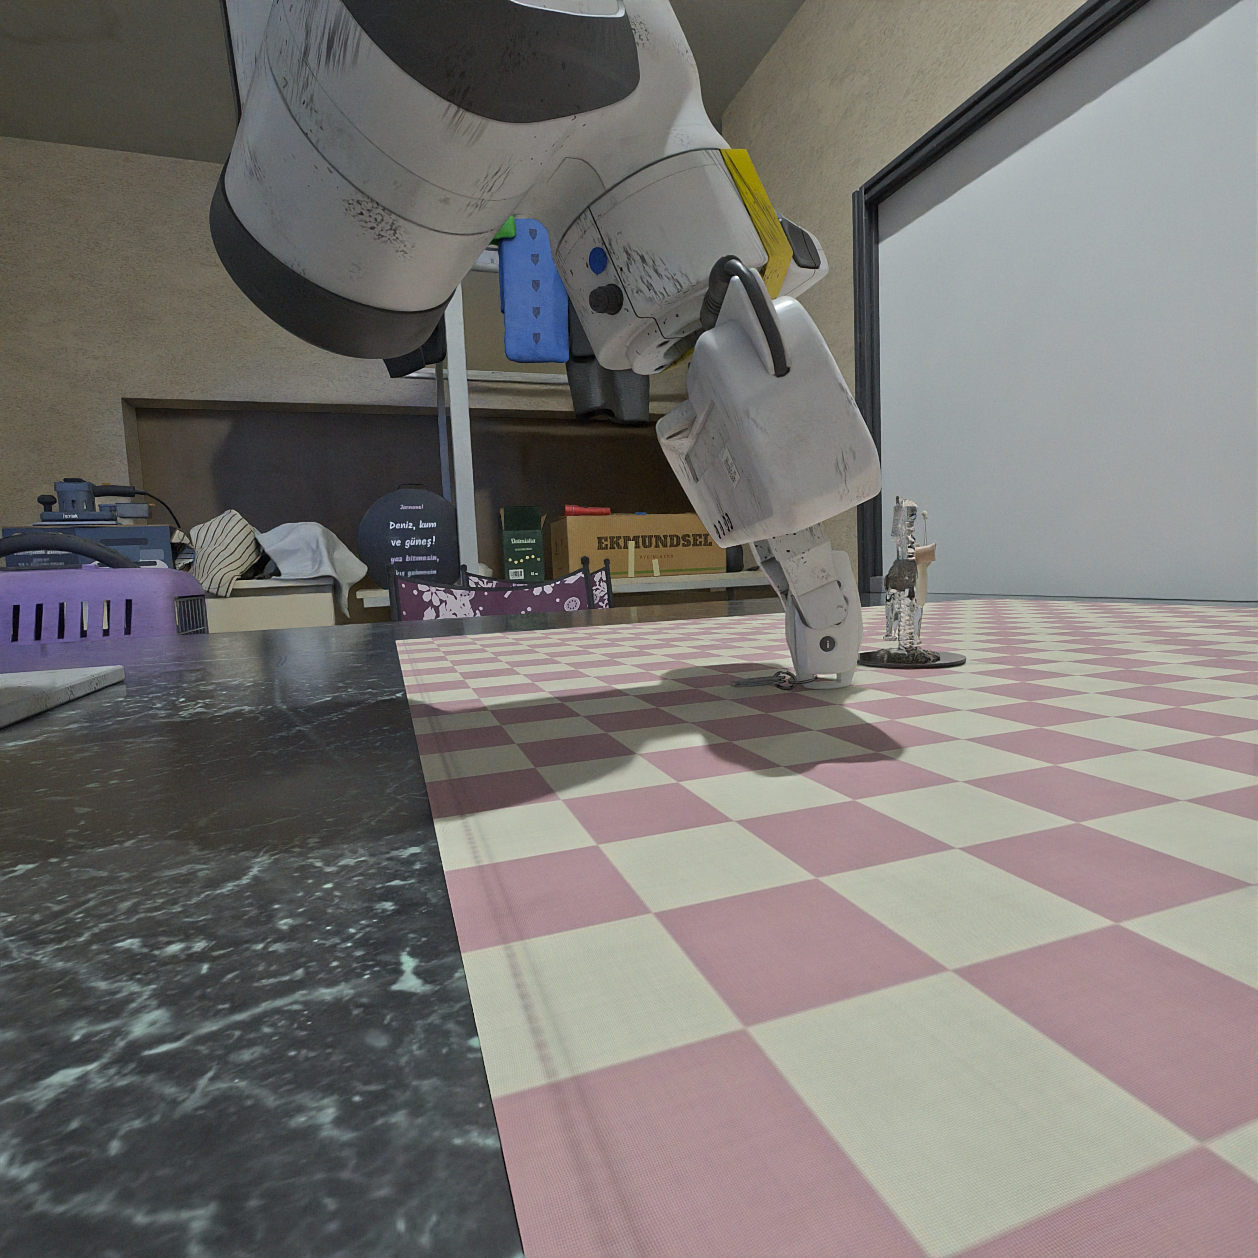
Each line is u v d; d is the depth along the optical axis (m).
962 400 1.021
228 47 0.309
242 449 3.605
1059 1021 0.090
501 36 0.208
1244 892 0.121
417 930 0.122
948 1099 0.078
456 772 0.216
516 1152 0.073
